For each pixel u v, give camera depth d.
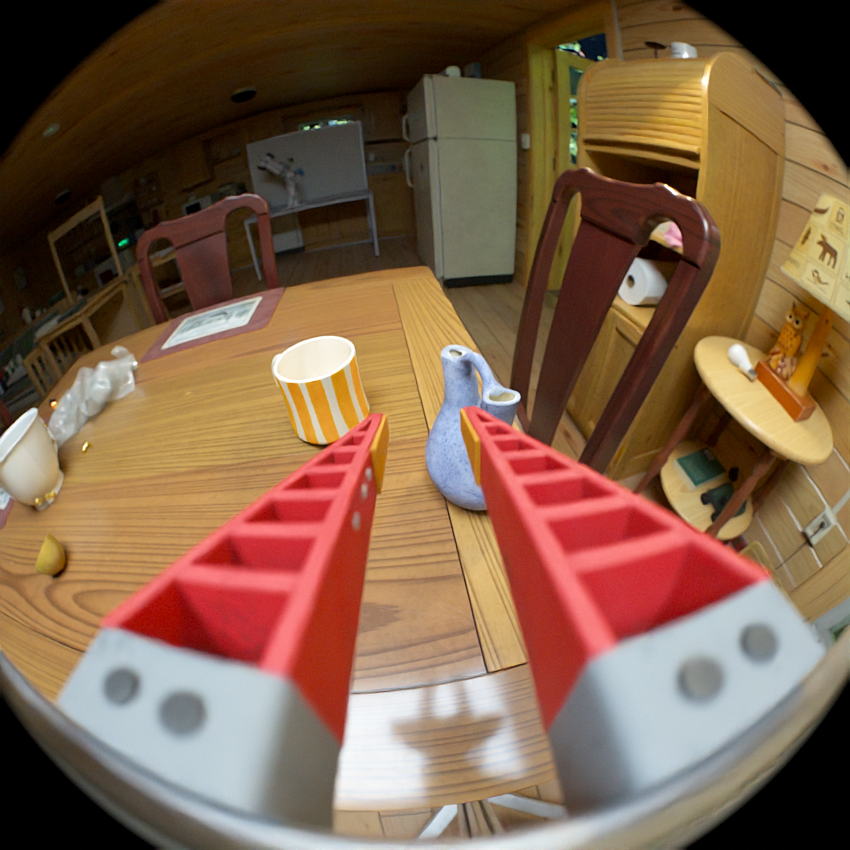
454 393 0.254
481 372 0.217
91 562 0.246
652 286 0.852
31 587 0.198
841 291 0.239
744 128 0.325
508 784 0.129
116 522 0.289
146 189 3.075
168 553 0.266
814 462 0.389
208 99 1.734
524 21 1.000
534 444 0.065
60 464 0.364
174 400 0.457
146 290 0.730
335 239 4.048
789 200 0.420
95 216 2.690
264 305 0.682
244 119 2.733
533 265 0.651
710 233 0.234
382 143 3.631
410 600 0.240
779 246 0.545
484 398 0.208
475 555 0.264
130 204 3.112
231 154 3.217
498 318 2.192
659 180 0.901
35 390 1.718
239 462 0.353
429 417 0.387
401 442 0.362
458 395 0.254
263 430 0.390
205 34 0.652
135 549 0.266
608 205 0.394
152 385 0.501
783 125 0.257
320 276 3.152
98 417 0.450
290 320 0.614
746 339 0.816
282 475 0.337
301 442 0.371
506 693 0.181
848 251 0.189
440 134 1.755
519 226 2.380
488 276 2.564
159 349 0.600
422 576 0.254
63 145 0.858
